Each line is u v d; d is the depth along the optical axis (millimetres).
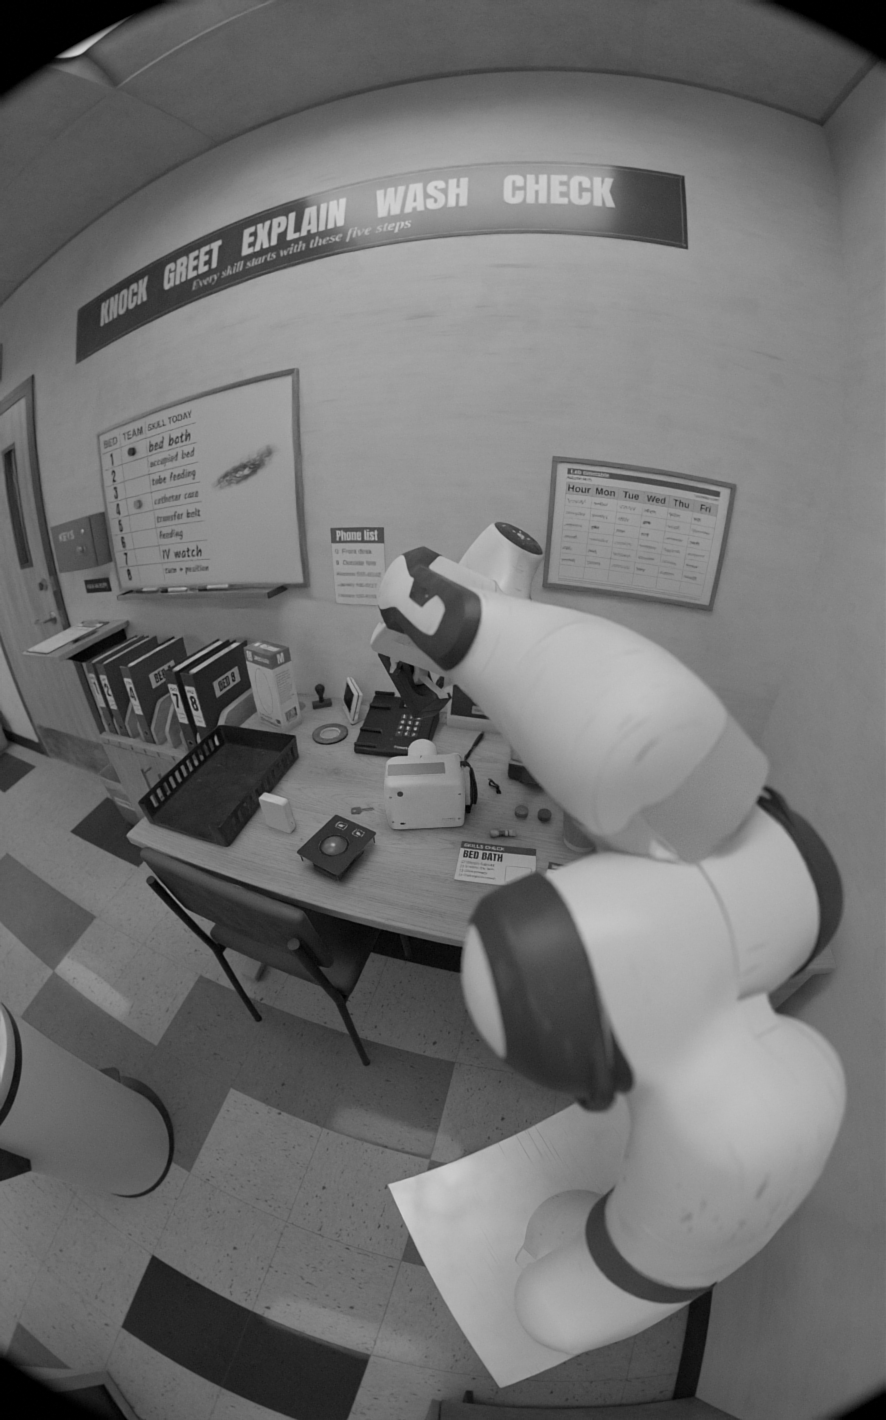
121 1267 314
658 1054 137
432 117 401
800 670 942
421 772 846
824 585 829
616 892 172
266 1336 285
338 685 1349
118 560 1251
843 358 569
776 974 156
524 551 478
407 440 933
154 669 1219
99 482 1109
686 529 907
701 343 669
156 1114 736
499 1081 1008
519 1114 921
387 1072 1019
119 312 756
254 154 457
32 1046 444
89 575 1329
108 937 1239
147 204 518
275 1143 787
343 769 1053
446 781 834
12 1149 267
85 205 404
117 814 1808
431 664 681
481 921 183
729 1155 97
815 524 809
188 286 722
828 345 566
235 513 1093
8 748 2183
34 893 1305
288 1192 673
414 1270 529
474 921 189
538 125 394
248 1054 1003
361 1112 906
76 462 1074
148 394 925
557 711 209
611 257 601
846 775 711
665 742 172
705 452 805
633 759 175
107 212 500
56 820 1700
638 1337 312
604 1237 145
